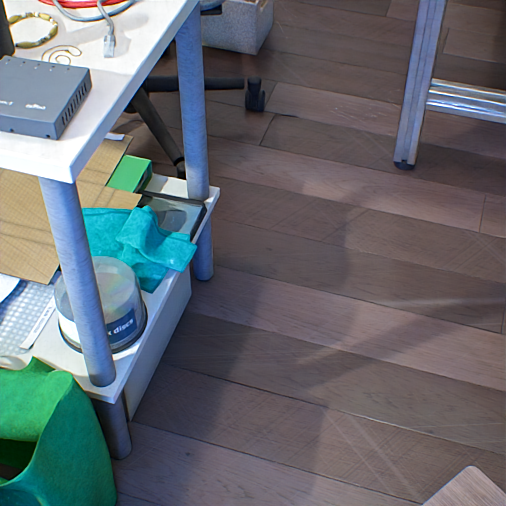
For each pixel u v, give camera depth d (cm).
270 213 177.0
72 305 107.7
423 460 137.3
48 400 115.2
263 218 176.0
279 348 152.7
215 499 132.4
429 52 163.5
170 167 187.0
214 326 156.2
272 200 179.8
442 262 167.6
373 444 139.3
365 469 136.1
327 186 182.9
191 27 121.5
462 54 218.1
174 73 211.8
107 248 135.8
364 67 214.1
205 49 219.1
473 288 162.9
